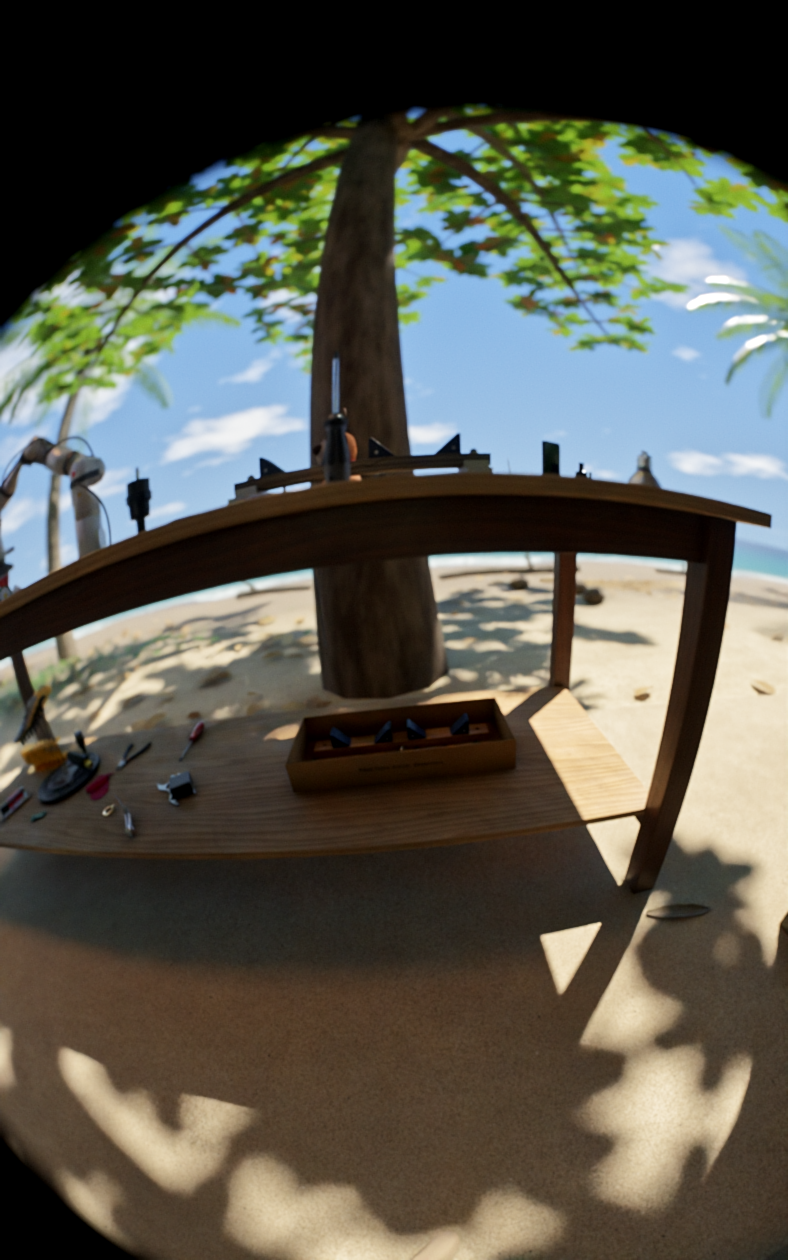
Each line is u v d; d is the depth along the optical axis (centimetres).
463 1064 54.6
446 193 149.8
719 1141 34.6
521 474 40.1
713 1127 37.4
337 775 85.6
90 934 63.4
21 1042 27.1
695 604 56.5
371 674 179.0
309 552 44.7
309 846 71.5
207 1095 40.9
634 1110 44.1
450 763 89.3
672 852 96.7
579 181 146.6
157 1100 35.7
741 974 63.6
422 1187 33.8
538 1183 34.4
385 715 104.6
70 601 37.8
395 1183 34.1
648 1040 55.6
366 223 72.8
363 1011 63.0
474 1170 37.0
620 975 68.7
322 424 130.6
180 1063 44.7
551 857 98.3
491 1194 33.0
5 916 54.4
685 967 67.9
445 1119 45.3
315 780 85.2
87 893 74.3
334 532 44.1
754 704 171.0
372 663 176.7
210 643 301.2
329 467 42.0
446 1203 31.4
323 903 85.3
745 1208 20.5
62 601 37.3
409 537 46.2
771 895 79.7
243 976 65.8
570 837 104.2
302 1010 61.5
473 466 57.3
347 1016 61.7
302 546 44.1
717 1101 41.6
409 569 167.8
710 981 63.9
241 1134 36.2
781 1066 43.3
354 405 126.0
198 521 35.5
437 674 198.9
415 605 175.3
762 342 485.8
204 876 88.4
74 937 60.6
